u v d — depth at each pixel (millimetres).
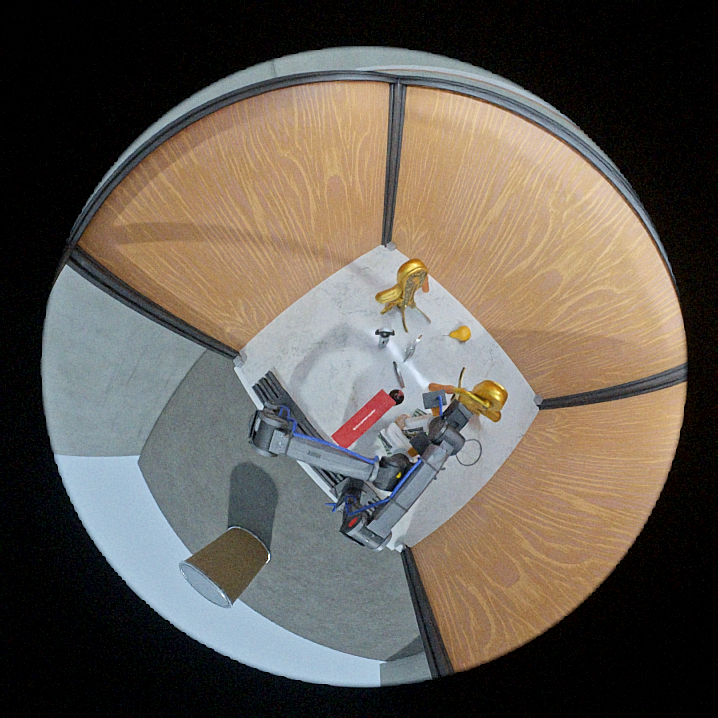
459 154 316
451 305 909
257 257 564
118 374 869
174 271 349
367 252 988
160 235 234
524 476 542
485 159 274
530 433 717
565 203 192
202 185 223
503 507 500
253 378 846
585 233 199
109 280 151
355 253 931
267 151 256
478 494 689
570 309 400
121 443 1101
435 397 551
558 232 279
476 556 379
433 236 722
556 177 153
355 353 862
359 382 835
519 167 219
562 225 251
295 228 573
